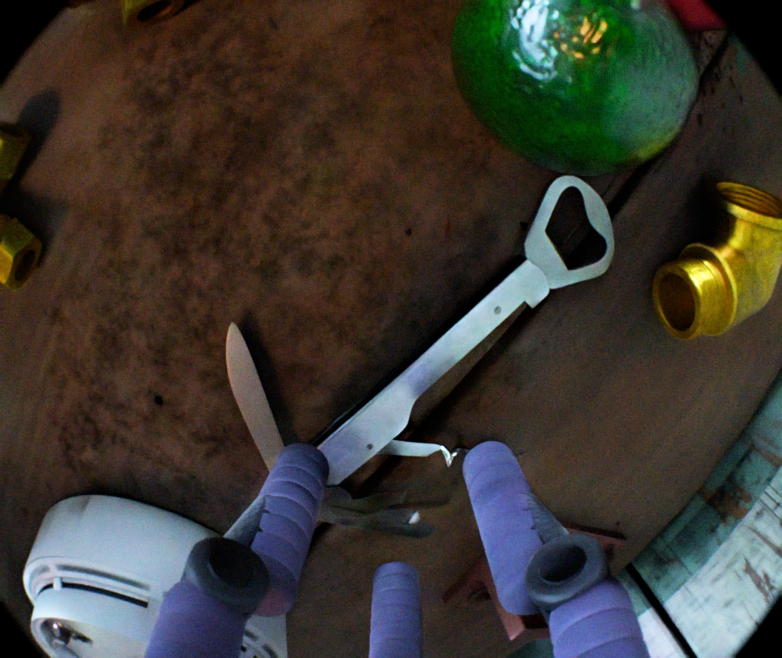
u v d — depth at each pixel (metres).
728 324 0.107
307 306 0.112
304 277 0.109
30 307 0.093
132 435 0.115
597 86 0.051
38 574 0.090
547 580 0.055
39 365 0.100
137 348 0.106
